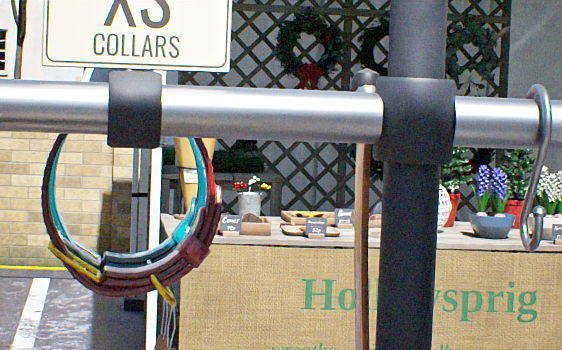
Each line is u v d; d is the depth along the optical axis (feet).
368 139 1.982
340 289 16.322
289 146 25.768
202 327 16.148
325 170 25.393
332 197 25.869
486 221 16.921
